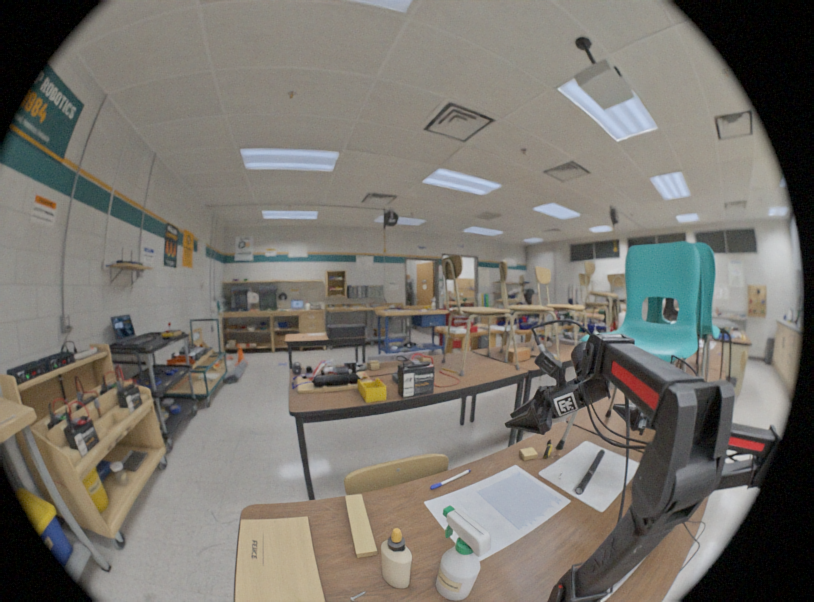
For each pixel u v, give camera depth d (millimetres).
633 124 1329
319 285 6160
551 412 370
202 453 1592
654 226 3922
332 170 3131
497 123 1972
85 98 542
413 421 2462
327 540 429
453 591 259
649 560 160
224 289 5391
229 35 826
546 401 396
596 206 3686
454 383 1510
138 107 1090
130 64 640
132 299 1791
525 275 8456
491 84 1453
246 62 1115
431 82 1522
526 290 7212
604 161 2166
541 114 1691
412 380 1321
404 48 1175
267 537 398
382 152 2718
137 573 362
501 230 6437
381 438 2146
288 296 5924
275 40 985
